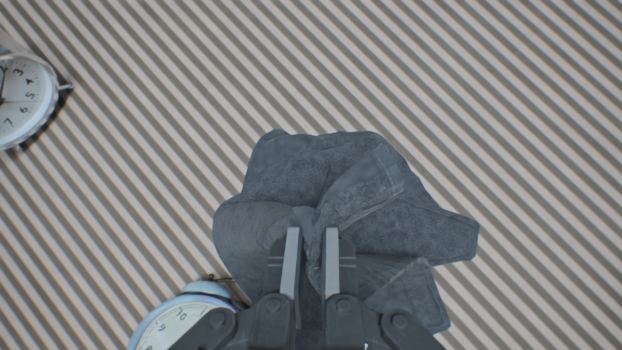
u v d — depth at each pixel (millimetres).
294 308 153
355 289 155
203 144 455
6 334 442
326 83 454
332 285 151
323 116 449
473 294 411
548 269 408
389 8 460
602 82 430
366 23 460
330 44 460
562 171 421
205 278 434
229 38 470
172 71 470
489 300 409
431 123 438
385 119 443
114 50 479
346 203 181
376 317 144
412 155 435
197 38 473
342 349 129
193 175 450
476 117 435
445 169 430
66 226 453
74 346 434
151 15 482
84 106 472
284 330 136
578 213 414
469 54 446
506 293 408
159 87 468
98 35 484
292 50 462
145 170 456
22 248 454
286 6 470
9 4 499
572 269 407
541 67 438
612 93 428
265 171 415
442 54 448
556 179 420
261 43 466
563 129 427
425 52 450
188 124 459
